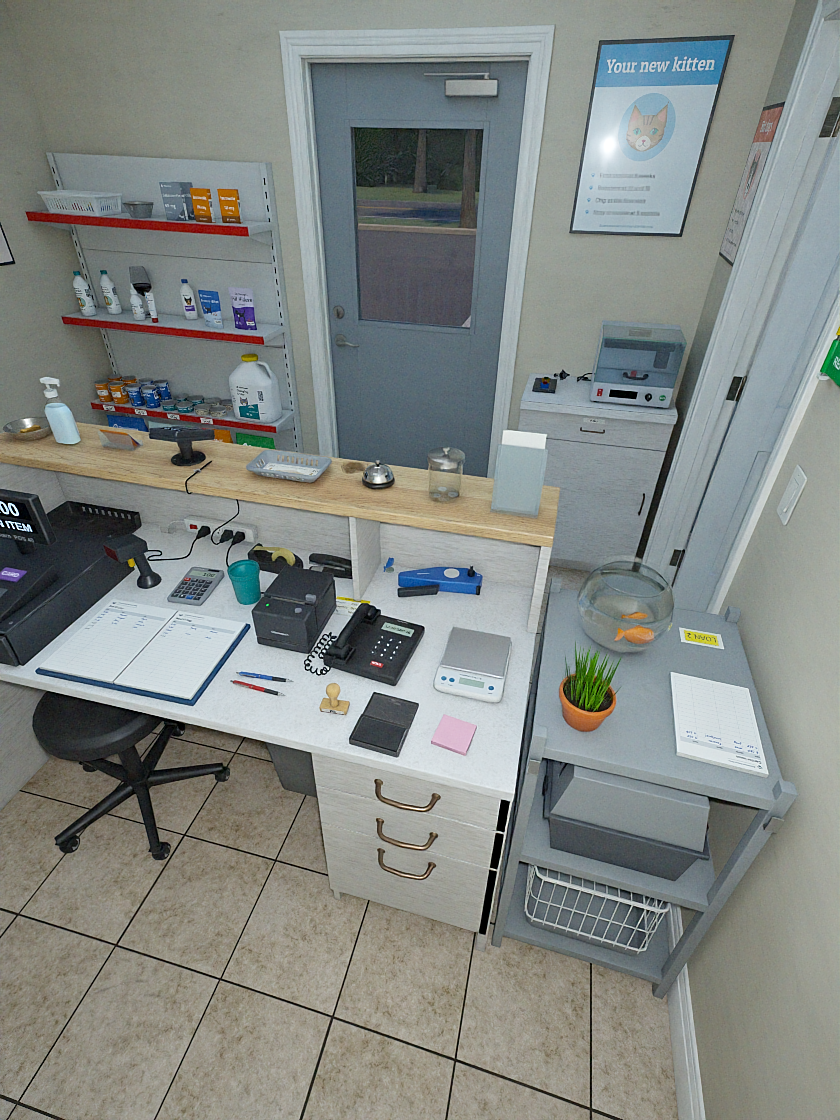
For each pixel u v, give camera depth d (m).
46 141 2.790
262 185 2.600
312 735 1.216
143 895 1.679
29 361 2.864
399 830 1.336
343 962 1.548
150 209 2.659
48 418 1.603
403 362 3.019
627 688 1.205
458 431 3.156
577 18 2.097
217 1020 1.447
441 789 1.203
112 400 3.245
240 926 1.615
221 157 2.638
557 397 2.527
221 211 2.585
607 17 2.077
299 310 2.933
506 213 2.535
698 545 2.531
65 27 2.525
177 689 1.289
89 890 1.690
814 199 1.818
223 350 3.110
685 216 2.314
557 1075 1.374
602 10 2.070
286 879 1.716
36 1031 1.432
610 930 1.526
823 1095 0.852
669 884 1.257
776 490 1.348
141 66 2.527
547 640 1.320
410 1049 1.406
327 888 1.697
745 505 2.388
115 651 1.383
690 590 2.666
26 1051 1.403
